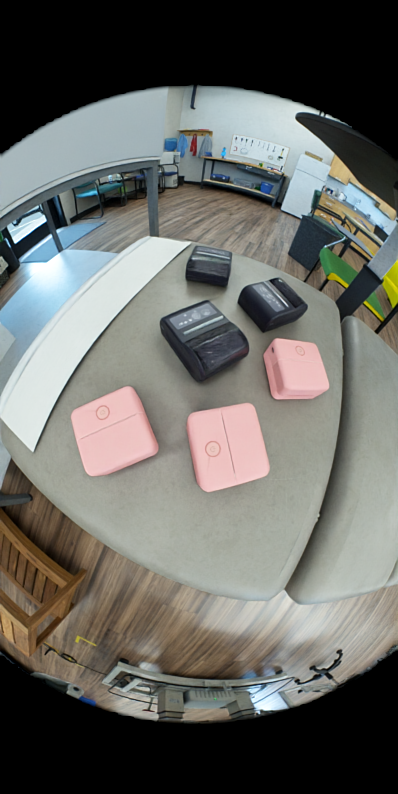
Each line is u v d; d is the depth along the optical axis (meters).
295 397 0.240
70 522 0.632
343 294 0.466
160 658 0.377
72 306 0.272
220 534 0.191
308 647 0.370
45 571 0.408
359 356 0.313
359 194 1.087
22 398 0.213
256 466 0.177
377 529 0.191
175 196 1.984
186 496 0.201
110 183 1.242
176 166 1.705
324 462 0.229
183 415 0.230
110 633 0.424
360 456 0.239
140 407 0.189
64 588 0.373
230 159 1.576
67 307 0.271
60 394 0.224
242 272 0.335
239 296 0.283
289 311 0.254
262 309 0.257
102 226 1.442
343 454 0.259
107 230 1.392
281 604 0.558
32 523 0.589
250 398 0.245
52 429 0.209
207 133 1.050
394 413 0.270
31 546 0.461
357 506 0.209
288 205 2.071
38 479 0.190
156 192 0.460
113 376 0.238
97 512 0.186
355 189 1.039
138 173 1.680
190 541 0.186
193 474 0.210
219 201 1.993
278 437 0.232
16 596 0.357
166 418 0.227
